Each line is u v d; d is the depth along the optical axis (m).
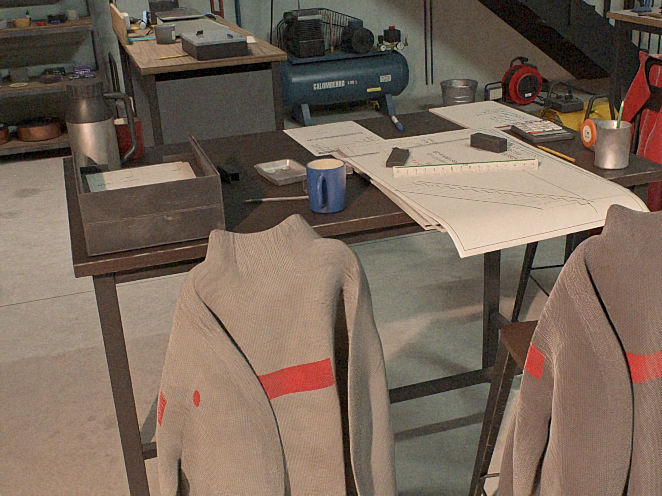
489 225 1.587
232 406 1.429
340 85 6.186
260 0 6.295
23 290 3.783
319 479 1.540
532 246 3.128
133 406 1.721
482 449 1.989
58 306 3.610
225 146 2.261
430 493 2.362
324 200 1.722
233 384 1.420
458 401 2.782
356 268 1.451
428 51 6.852
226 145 2.270
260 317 1.411
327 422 1.502
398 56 6.321
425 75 6.847
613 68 5.104
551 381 1.520
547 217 1.617
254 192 1.888
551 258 3.818
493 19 6.933
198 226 1.620
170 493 1.482
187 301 1.381
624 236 1.400
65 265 4.028
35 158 5.831
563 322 1.435
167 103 3.733
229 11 6.252
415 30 6.756
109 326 1.645
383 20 6.644
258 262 1.404
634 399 1.458
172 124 3.772
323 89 6.160
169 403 1.443
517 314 3.264
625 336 1.428
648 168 1.906
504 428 2.629
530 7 6.005
